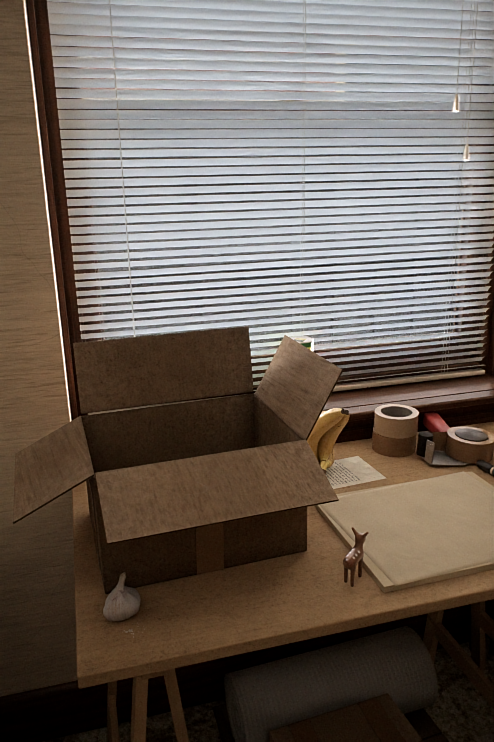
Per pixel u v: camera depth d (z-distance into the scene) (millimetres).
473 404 1680
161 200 1484
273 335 1651
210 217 1527
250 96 1472
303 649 1797
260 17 1430
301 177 1554
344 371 1788
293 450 1060
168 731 1672
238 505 954
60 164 1415
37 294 1355
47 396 1422
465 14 1549
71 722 1657
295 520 1123
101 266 1491
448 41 1554
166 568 1066
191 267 1537
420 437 1486
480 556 1103
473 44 1578
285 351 1286
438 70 1572
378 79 1541
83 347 1219
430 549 1127
